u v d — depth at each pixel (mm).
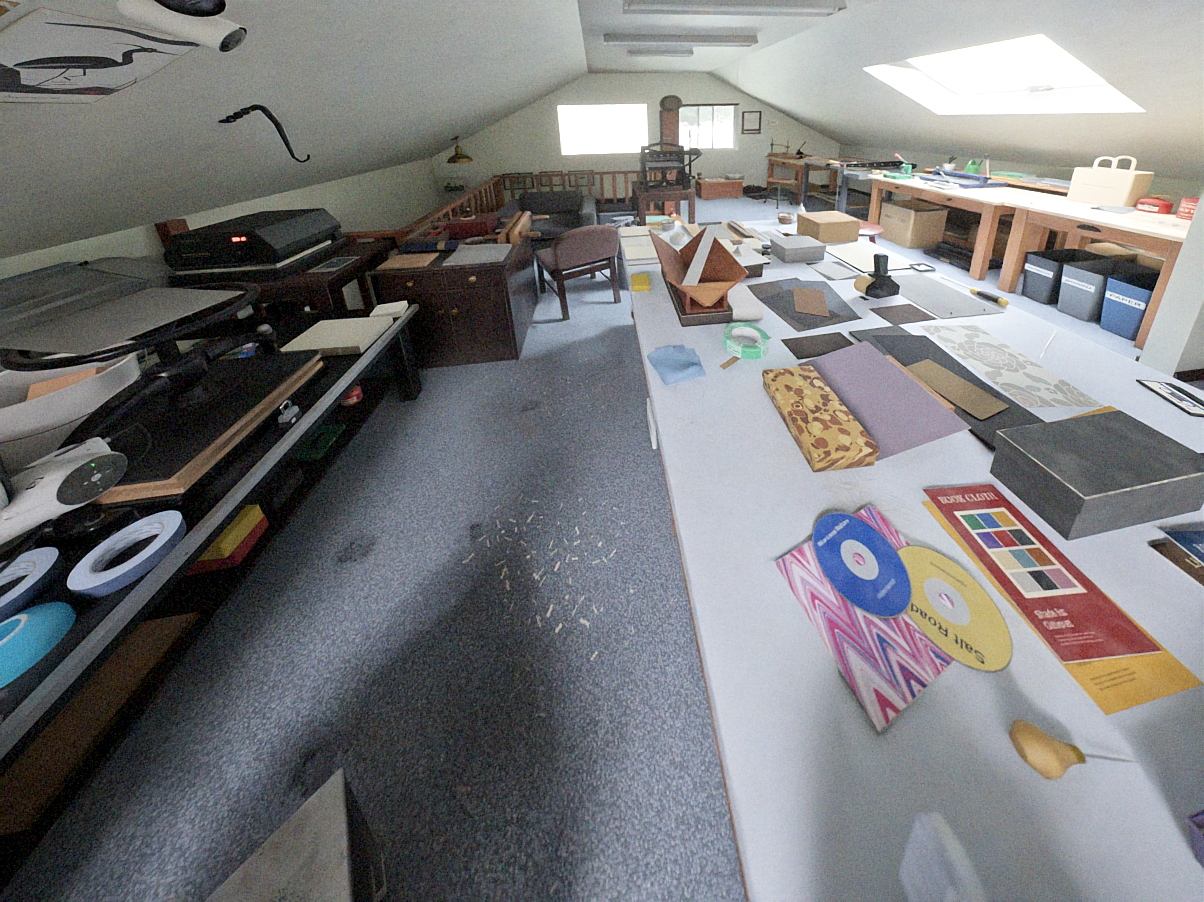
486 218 2090
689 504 575
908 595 457
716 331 1036
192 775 674
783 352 938
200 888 574
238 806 642
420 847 602
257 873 434
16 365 669
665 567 970
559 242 2016
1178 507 539
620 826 617
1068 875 291
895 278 1339
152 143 1154
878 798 325
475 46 1800
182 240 1463
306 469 1146
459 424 1442
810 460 628
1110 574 478
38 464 555
